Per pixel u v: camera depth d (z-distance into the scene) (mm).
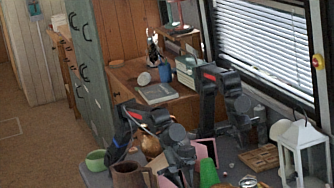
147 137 2512
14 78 7136
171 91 2902
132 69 3454
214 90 2346
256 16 2488
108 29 3610
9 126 5544
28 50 5851
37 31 5840
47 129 5311
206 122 2444
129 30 3654
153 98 2848
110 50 3642
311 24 2022
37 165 4597
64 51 5275
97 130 4492
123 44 3661
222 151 2569
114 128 3761
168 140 1959
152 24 3694
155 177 2272
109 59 3652
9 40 6483
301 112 2249
